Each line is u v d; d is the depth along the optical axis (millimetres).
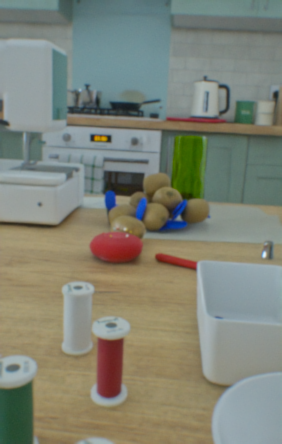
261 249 628
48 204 667
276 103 2554
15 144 2164
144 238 651
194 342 360
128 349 344
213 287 403
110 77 2597
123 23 2521
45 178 658
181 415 271
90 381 301
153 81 2582
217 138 2070
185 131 2074
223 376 297
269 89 2539
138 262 546
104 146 2080
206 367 301
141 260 554
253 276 398
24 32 2576
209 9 2170
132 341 356
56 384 295
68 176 753
